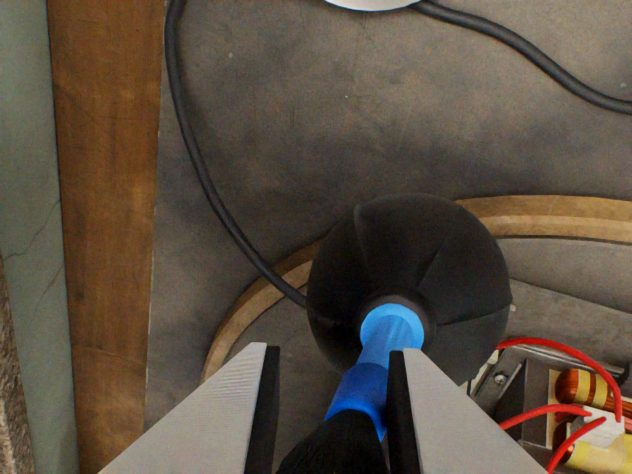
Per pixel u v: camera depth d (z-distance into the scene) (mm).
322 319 206
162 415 808
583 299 527
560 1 432
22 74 488
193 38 486
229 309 669
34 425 714
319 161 539
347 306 196
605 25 438
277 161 545
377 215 209
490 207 504
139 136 554
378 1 423
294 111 513
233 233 496
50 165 576
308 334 601
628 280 508
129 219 616
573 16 437
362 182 546
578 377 518
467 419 104
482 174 524
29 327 628
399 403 109
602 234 490
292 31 472
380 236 201
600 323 517
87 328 728
